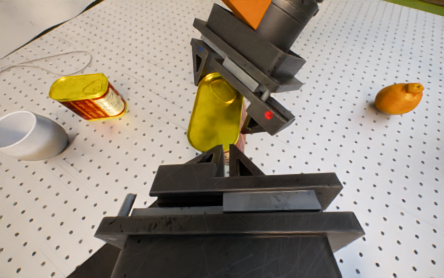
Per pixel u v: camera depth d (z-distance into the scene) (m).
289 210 0.067
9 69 0.446
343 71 0.447
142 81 0.427
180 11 0.570
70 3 0.533
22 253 0.264
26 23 0.482
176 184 0.078
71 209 0.293
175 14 0.562
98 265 0.254
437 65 0.453
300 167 0.326
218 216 0.066
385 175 0.319
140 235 0.065
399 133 0.360
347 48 0.484
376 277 0.251
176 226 0.065
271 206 0.068
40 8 0.492
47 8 0.501
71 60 0.462
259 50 0.123
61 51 0.478
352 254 0.263
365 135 0.358
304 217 0.062
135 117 0.378
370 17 0.554
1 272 0.253
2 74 0.438
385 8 0.578
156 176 0.083
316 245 0.058
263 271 0.055
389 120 0.375
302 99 0.401
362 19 0.549
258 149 0.343
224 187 0.074
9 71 0.443
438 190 0.307
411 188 0.309
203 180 0.078
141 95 0.406
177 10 0.573
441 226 0.281
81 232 0.277
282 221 0.062
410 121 0.373
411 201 0.299
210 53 0.184
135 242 0.066
